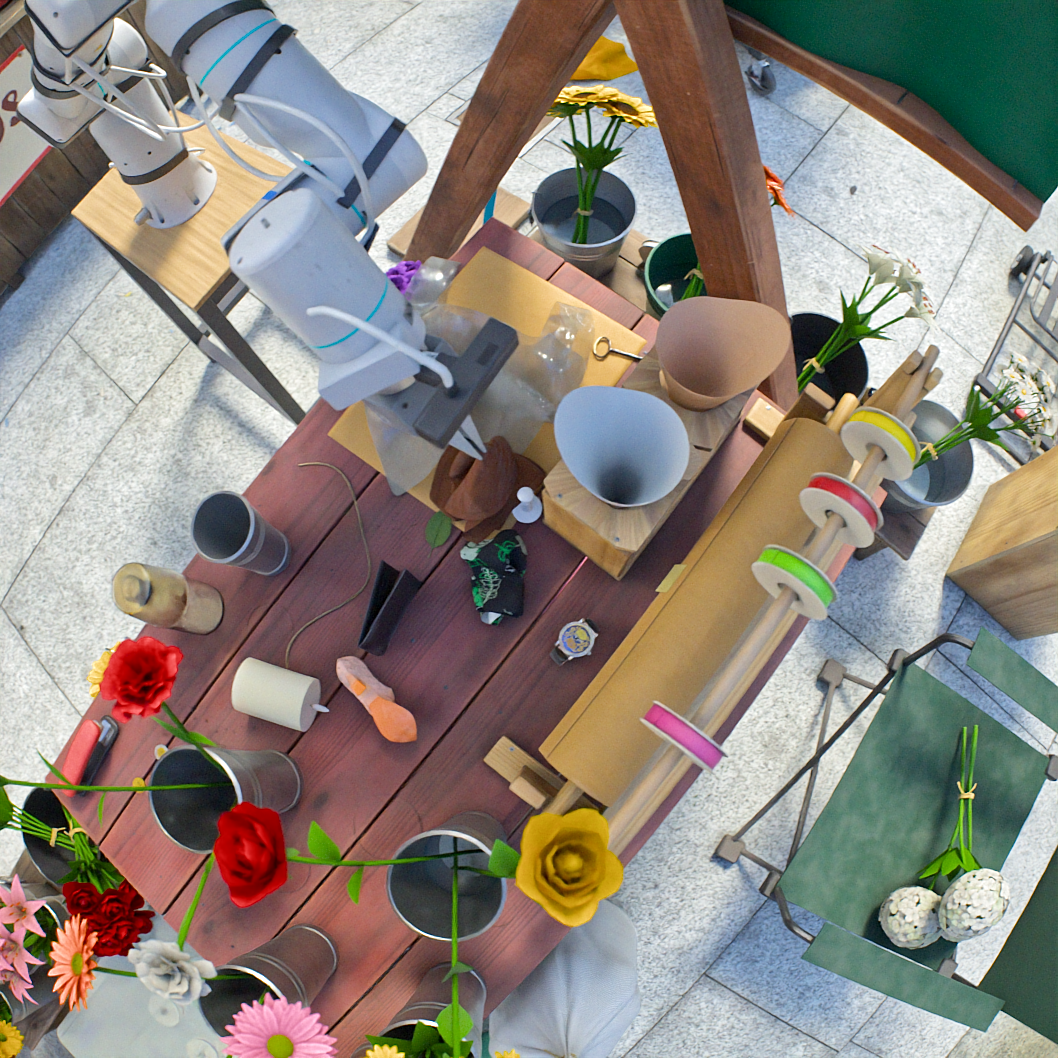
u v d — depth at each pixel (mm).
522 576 982
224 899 907
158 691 518
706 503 1002
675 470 783
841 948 933
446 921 711
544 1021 1031
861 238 1889
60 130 765
